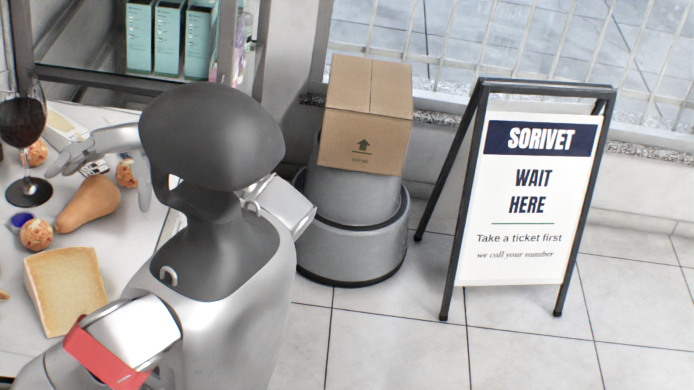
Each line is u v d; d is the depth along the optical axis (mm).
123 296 839
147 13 1540
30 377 788
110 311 783
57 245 1215
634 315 2512
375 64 2314
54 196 1302
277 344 1005
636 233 2851
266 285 886
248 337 894
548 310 2481
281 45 2499
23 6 1497
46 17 1732
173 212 1317
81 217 1234
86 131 1419
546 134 2166
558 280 2401
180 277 826
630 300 2565
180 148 742
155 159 766
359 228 2332
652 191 2762
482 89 2068
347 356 2233
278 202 962
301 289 2412
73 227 1230
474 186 2199
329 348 2247
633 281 2641
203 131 735
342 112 2107
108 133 1151
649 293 2604
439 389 2182
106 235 1249
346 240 2329
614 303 2544
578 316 2477
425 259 2592
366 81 2230
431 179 2787
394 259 2456
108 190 1247
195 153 737
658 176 2720
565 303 2516
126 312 787
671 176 2717
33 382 785
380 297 2431
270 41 2492
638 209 2815
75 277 1124
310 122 2671
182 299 813
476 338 2350
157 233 1269
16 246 1200
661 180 2730
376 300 2419
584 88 2139
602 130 2187
